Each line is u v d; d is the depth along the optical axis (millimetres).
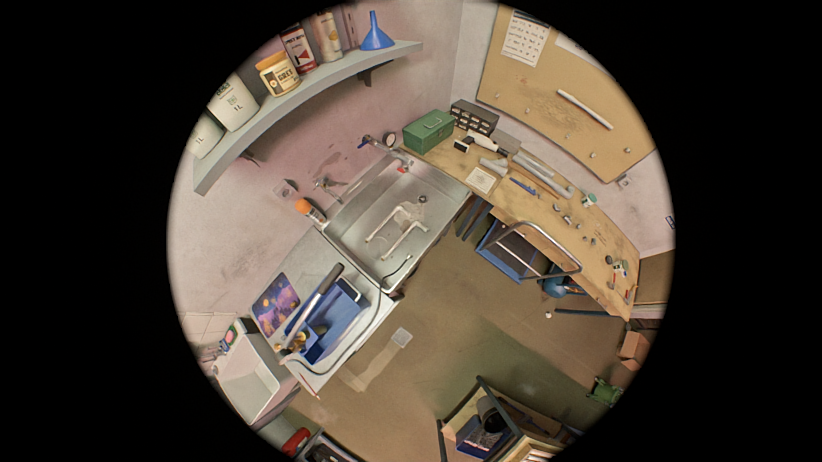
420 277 1534
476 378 1219
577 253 780
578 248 790
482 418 820
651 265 1106
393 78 601
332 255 782
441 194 1103
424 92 821
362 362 1284
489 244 1200
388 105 711
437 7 379
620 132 455
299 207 640
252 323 754
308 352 533
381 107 689
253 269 619
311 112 454
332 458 752
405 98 756
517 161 943
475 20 474
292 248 793
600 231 826
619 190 686
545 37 362
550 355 1260
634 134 399
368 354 1310
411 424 1085
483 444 834
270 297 704
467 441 853
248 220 490
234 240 468
